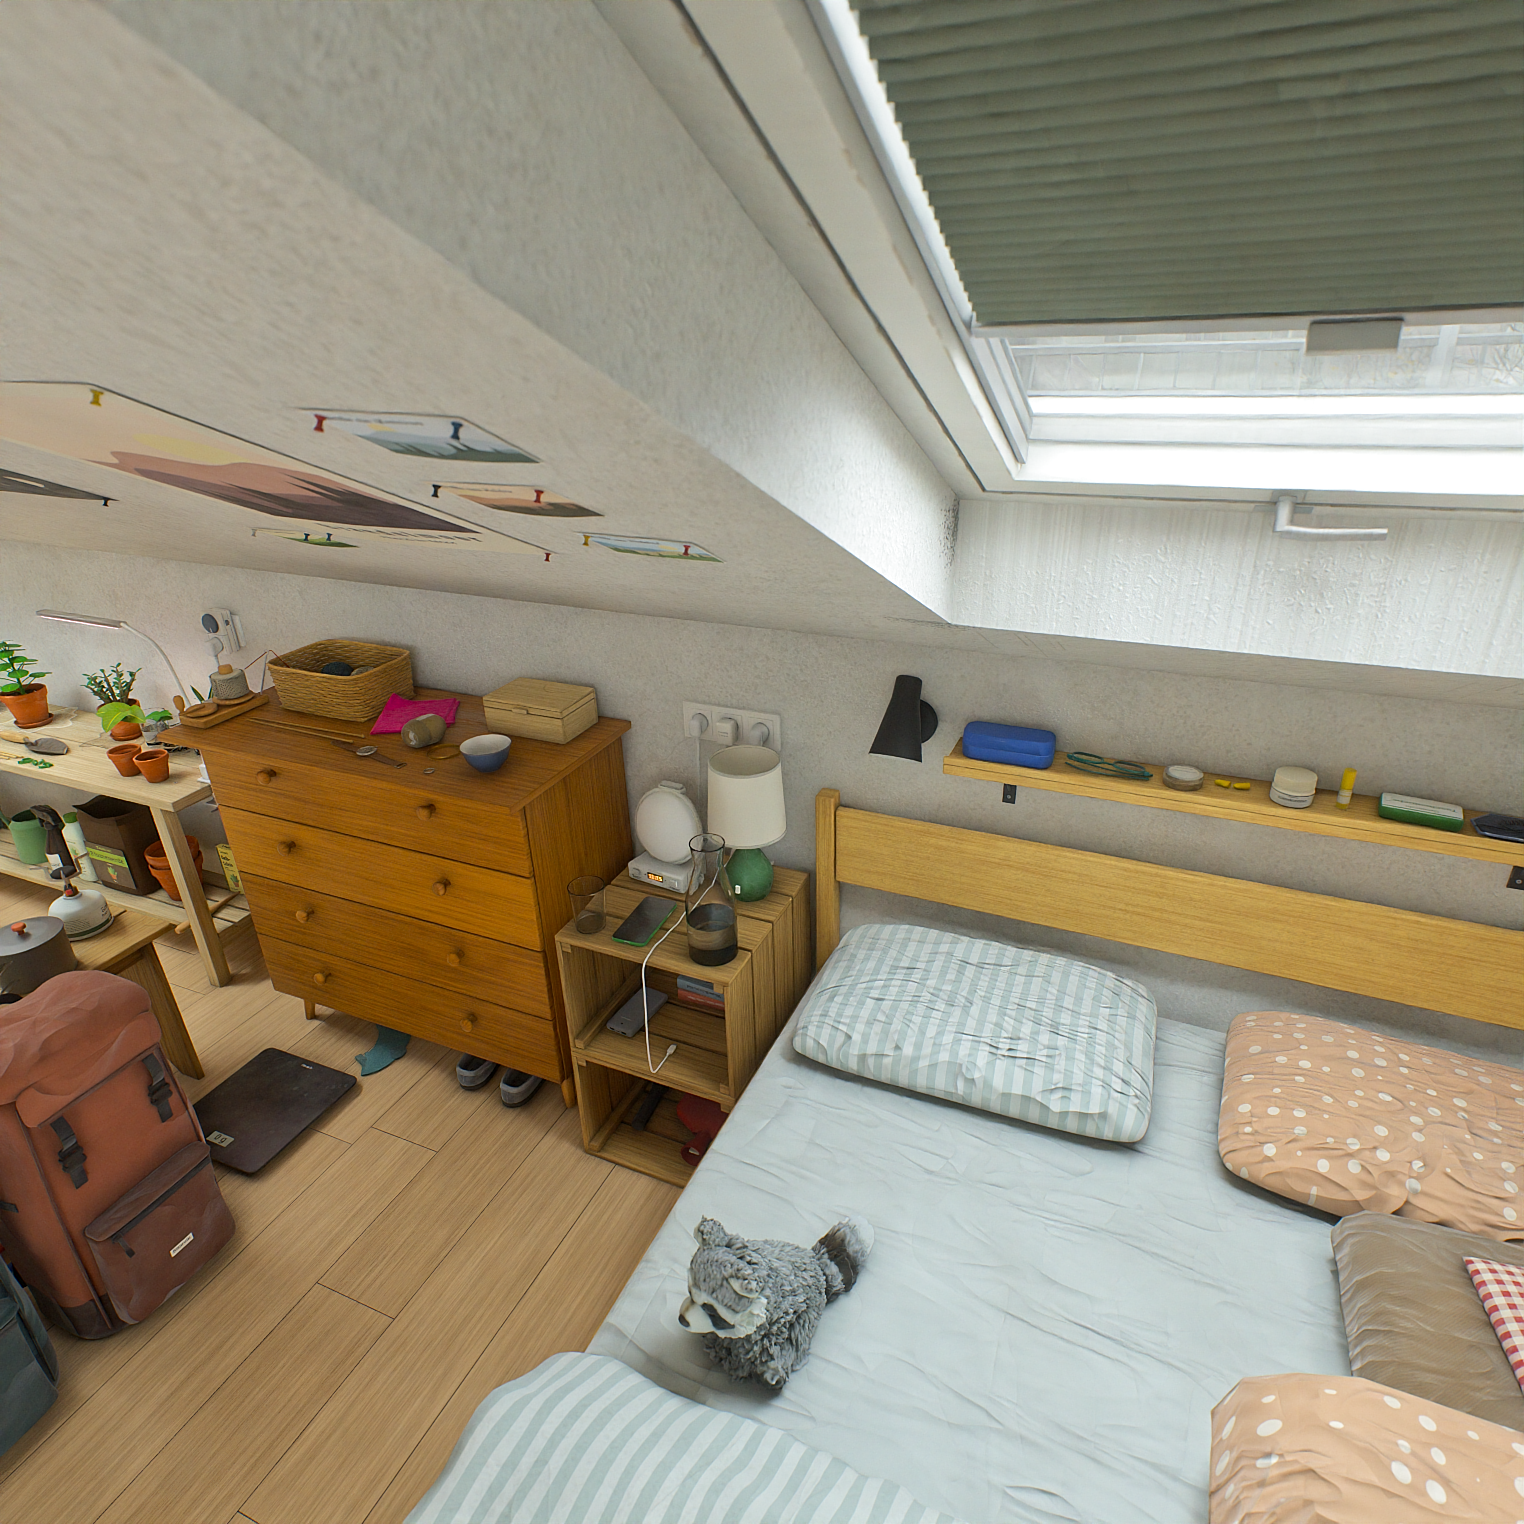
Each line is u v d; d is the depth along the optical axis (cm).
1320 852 166.8
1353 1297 123.6
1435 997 163.8
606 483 82.2
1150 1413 118.4
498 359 54.7
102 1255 173.1
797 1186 148.2
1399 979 165.0
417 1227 200.8
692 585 142.0
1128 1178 148.1
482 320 49.1
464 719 218.1
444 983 220.5
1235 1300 130.7
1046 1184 147.4
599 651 212.8
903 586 115.9
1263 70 50.8
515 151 45.8
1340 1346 125.3
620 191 53.5
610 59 51.2
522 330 49.6
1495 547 112.1
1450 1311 118.1
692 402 64.0
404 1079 238.4
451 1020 225.2
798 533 91.1
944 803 192.8
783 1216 143.6
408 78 39.8
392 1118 227.4
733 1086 187.2
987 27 50.7
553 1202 204.9
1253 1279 133.3
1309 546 119.4
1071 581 132.4
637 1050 201.2
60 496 150.8
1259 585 123.3
